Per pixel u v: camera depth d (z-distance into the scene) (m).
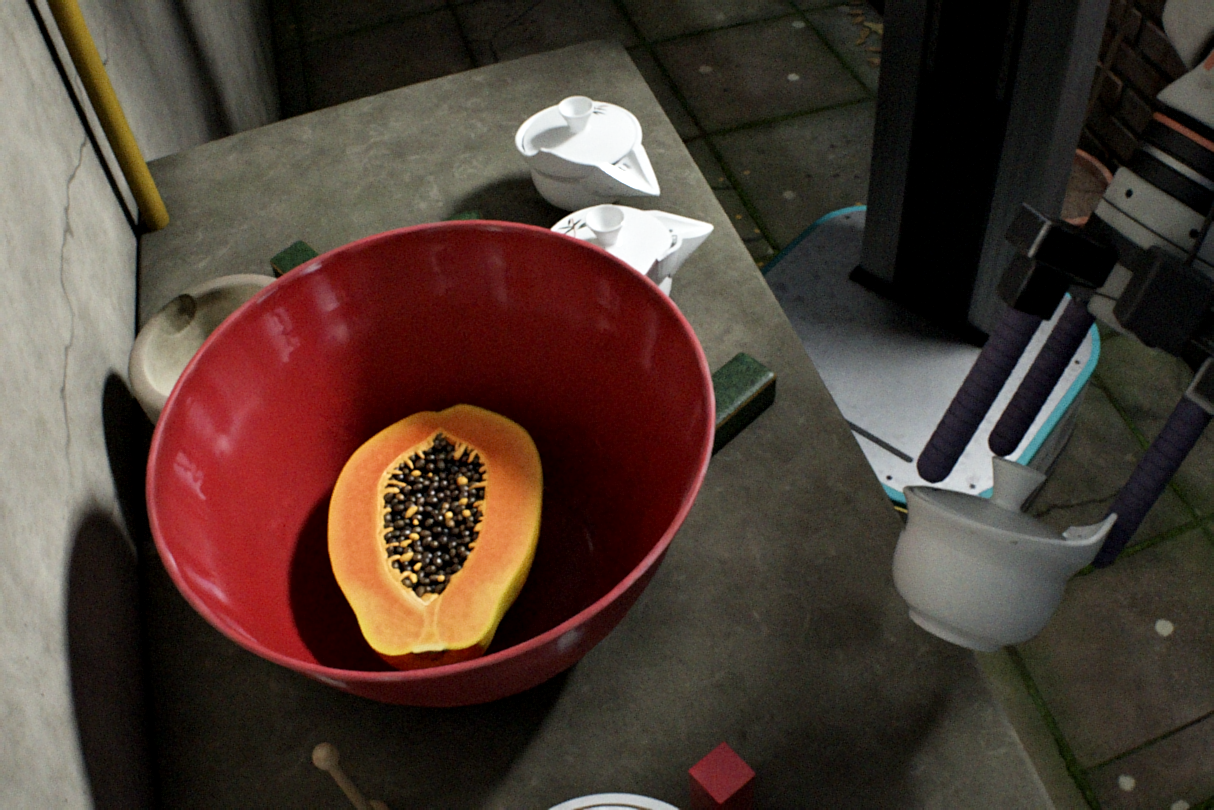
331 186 0.899
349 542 0.588
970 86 1.263
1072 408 1.501
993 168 1.319
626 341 0.612
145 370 0.678
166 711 0.604
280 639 0.551
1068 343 0.538
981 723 0.563
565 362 0.653
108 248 0.796
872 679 0.586
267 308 0.605
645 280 0.578
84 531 0.596
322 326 0.633
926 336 1.544
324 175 0.910
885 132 1.408
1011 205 1.337
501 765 0.572
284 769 0.577
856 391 1.490
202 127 1.353
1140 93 1.721
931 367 1.507
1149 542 1.589
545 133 0.817
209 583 0.523
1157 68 1.654
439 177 0.893
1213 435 1.707
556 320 0.641
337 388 0.653
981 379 0.475
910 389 1.485
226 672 0.618
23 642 0.472
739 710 0.582
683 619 0.620
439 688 0.471
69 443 0.610
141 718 0.596
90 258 0.742
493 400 0.682
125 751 0.555
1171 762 1.368
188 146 1.226
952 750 0.555
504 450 0.628
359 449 0.642
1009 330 0.464
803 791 0.549
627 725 0.582
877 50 2.469
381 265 0.631
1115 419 1.745
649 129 0.911
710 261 0.803
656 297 0.573
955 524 0.460
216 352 0.584
